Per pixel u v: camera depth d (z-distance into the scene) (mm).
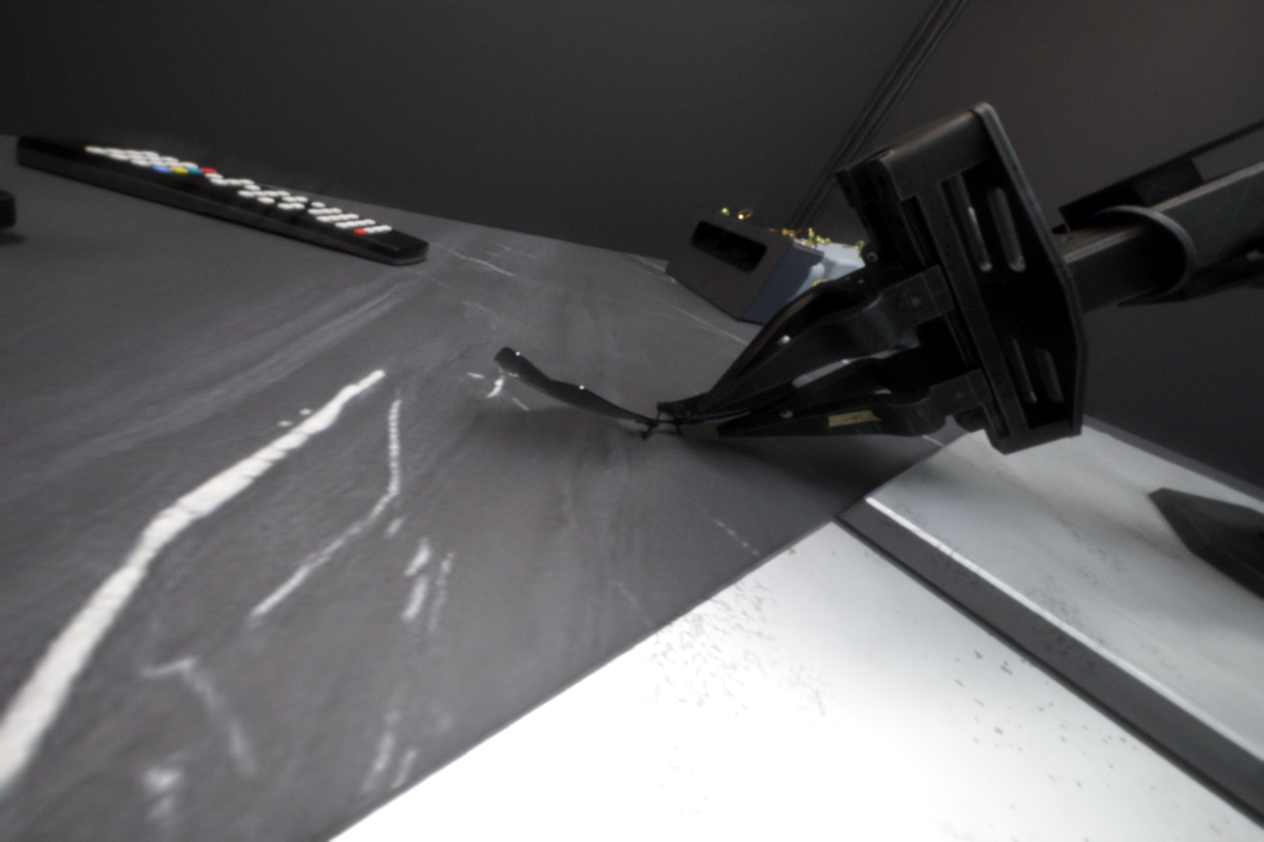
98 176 227
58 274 150
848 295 141
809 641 89
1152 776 85
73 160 222
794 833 59
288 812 57
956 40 562
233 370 133
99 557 77
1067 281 112
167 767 58
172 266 179
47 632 66
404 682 74
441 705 73
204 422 111
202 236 215
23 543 75
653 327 313
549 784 56
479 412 152
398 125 358
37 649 64
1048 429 158
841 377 178
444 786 53
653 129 480
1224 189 116
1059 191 526
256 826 55
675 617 85
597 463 146
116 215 207
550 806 54
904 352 174
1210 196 117
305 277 209
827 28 498
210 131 305
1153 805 79
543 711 63
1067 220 155
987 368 142
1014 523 168
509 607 92
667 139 498
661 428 182
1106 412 539
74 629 67
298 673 71
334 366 151
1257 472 468
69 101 264
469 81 360
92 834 51
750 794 62
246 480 100
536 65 377
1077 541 170
